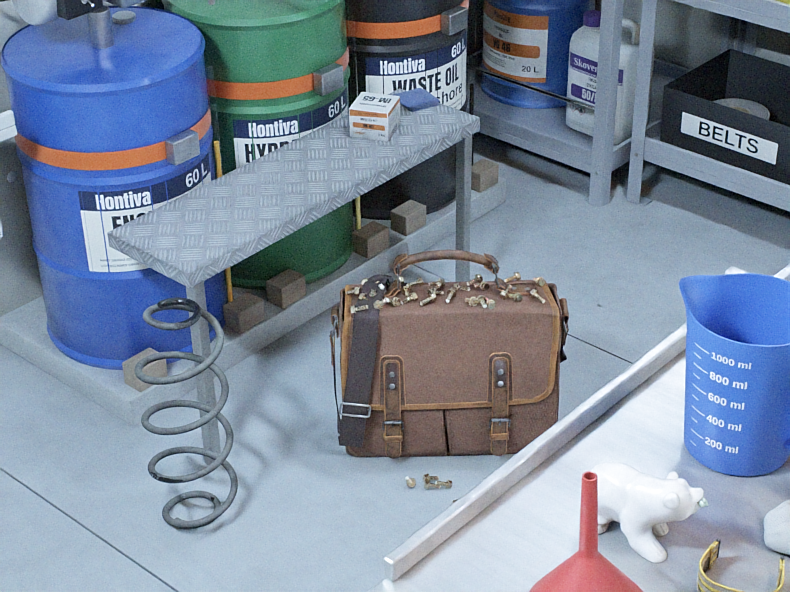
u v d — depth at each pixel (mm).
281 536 2585
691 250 3362
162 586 2487
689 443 1360
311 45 2888
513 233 3438
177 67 2641
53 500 2675
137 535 2593
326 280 3168
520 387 2647
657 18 3871
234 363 3012
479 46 3997
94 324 2856
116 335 2861
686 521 1291
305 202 2696
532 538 1276
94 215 2717
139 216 2730
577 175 3669
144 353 2864
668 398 1439
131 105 2614
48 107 2618
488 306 2592
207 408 2586
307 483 2702
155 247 2571
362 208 3375
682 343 1496
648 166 3702
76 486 2706
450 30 3151
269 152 2966
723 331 1371
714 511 1301
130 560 2541
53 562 2540
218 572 2512
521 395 2654
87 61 2665
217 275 2949
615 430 1399
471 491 1295
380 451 2734
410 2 3106
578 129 3627
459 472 2722
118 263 2773
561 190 3606
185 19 2830
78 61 2665
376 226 3256
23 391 2953
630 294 3213
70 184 2688
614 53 3326
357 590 2471
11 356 3055
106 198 2697
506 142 3824
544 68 3699
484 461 2747
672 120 3436
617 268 3303
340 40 2966
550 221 3482
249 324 3012
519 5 3621
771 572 1237
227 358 2990
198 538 2584
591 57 3505
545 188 3616
